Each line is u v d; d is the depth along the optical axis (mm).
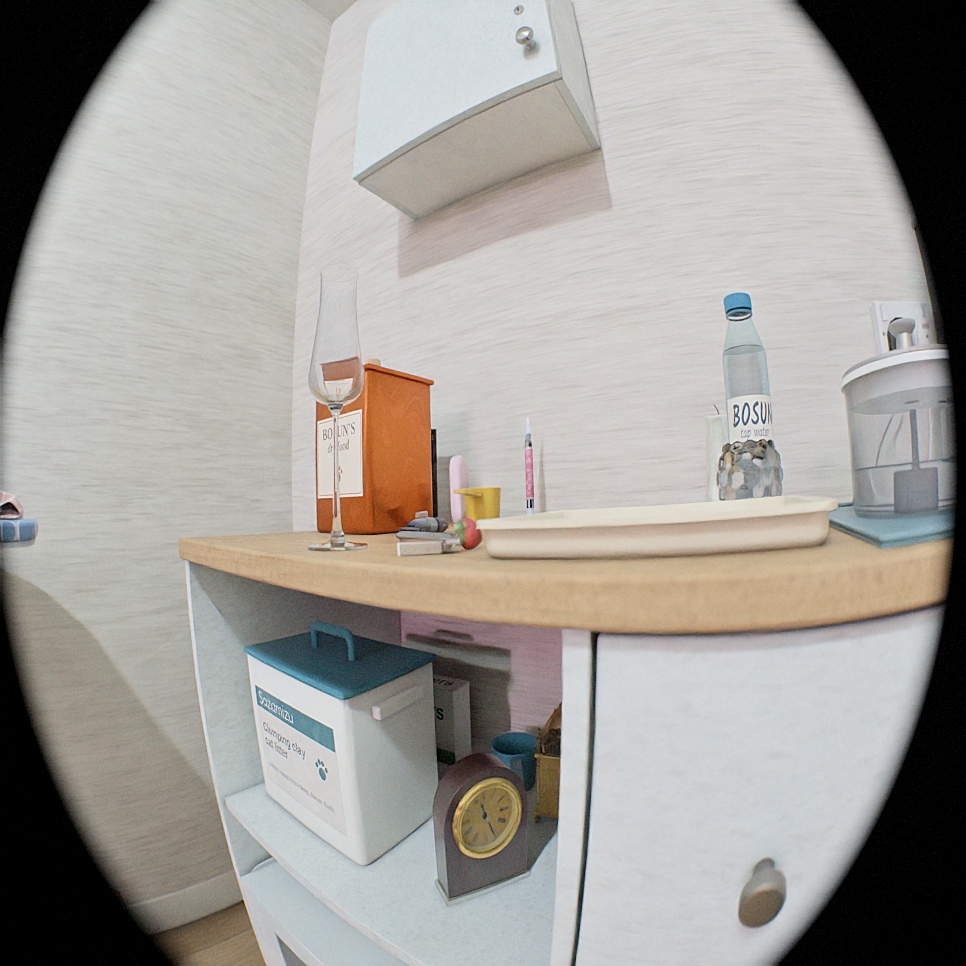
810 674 175
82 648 632
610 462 741
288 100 1163
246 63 995
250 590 669
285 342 1211
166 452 883
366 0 1185
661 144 677
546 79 589
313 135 1268
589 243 762
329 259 1163
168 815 748
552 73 576
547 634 796
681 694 218
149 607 813
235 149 1013
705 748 207
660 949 203
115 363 752
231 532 1041
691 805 207
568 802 251
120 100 642
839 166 475
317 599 792
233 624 633
